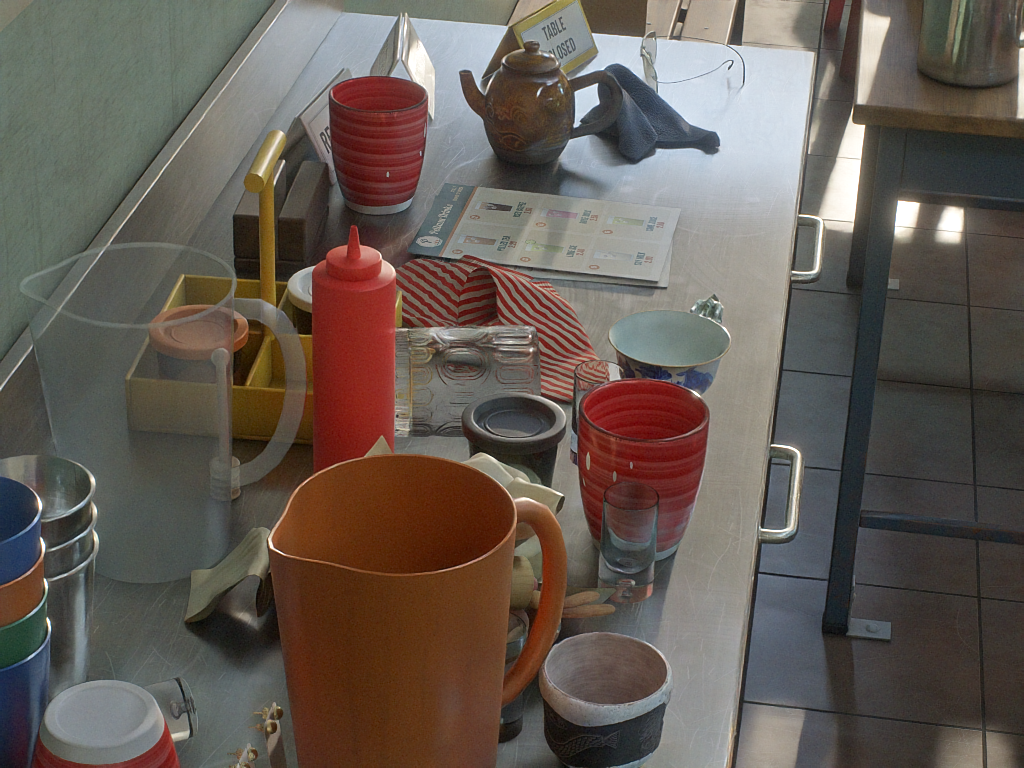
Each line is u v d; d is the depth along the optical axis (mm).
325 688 1196
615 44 2375
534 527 1251
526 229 1960
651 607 1470
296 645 1189
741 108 2230
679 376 1662
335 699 1197
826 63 4915
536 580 1376
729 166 2104
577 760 1294
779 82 2295
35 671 1221
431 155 2104
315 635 1181
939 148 2710
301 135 2111
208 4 1978
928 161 2720
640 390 1530
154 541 1519
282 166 1947
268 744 1267
